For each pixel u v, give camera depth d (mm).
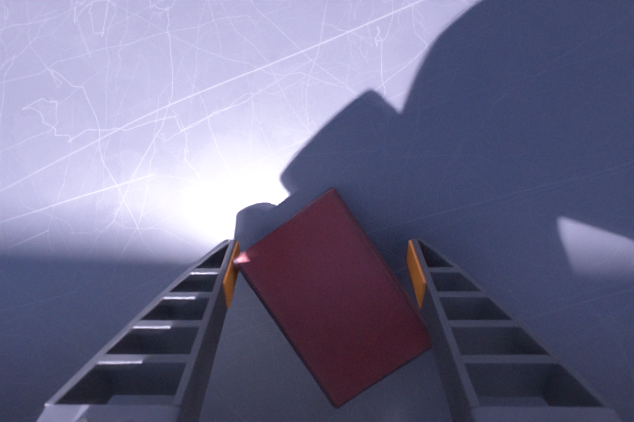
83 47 211
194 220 211
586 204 194
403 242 202
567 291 197
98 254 216
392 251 203
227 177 208
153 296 215
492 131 196
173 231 212
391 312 154
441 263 160
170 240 213
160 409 103
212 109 207
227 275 152
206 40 205
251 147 206
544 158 194
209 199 210
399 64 198
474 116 196
